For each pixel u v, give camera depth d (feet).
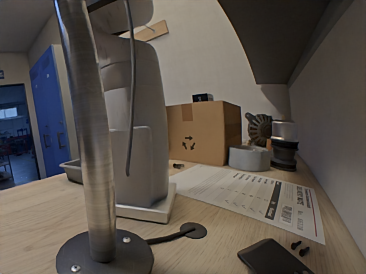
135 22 0.543
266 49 0.489
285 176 0.572
